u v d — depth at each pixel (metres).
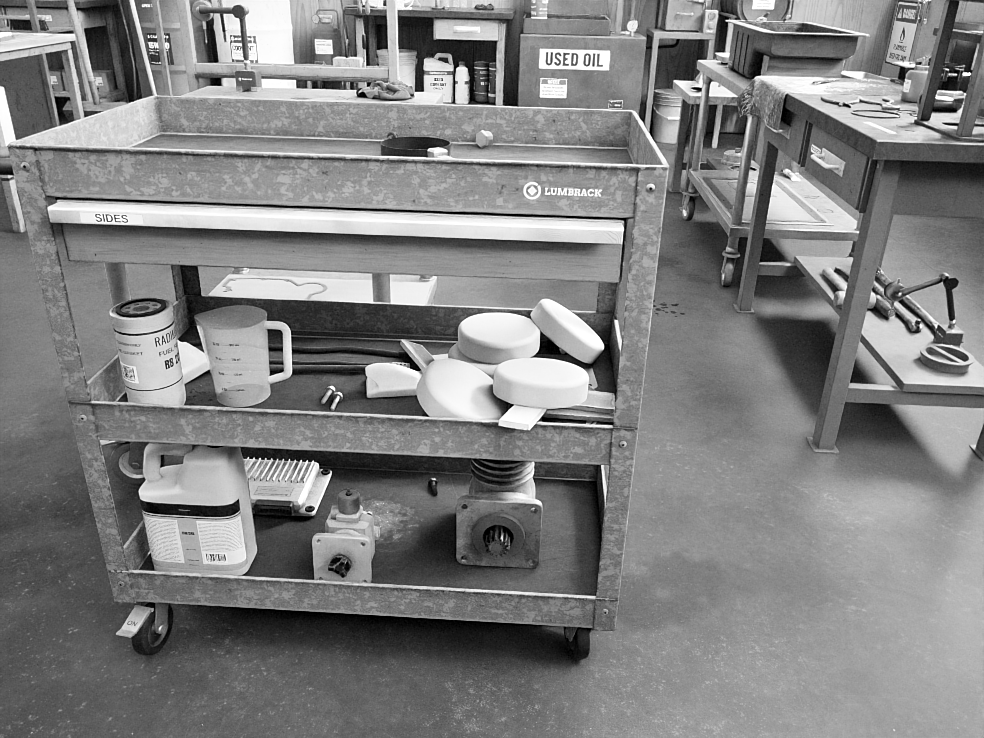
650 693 1.510
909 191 2.000
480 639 1.621
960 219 4.491
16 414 2.374
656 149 1.206
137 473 2.063
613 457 1.310
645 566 1.830
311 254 1.193
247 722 1.433
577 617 1.465
